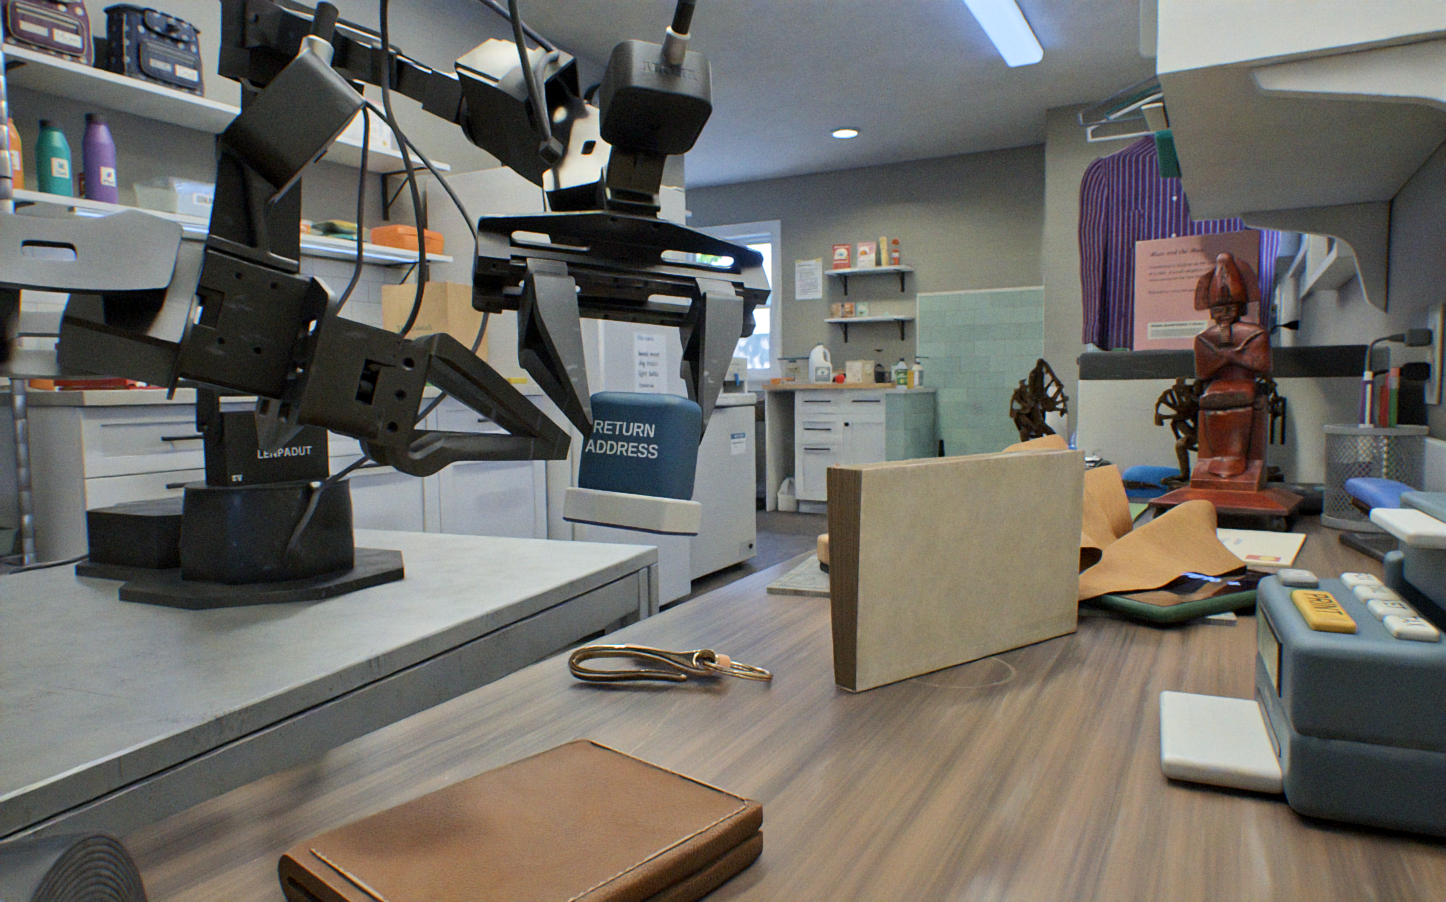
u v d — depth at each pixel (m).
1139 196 2.987
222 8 0.679
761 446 7.169
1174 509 0.703
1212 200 1.388
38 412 1.991
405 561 0.846
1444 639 0.296
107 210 2.292
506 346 3.325
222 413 0.723
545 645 0.727
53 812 0.381
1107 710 0.411
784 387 6.445
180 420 2.098
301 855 0.259
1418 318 1.179
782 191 6.941
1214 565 0.627
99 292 0.298
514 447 0.374
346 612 0.656
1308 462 1.179
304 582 0.716
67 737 0.425
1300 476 1.184
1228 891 0.265
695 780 0.301
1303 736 0.302
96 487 1.945
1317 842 0.292
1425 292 1.141
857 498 0.431
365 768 0.359
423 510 2.750
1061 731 0.388
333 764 0.363
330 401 0.289
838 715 0.410
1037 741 0.377
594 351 3.230
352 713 0.538
